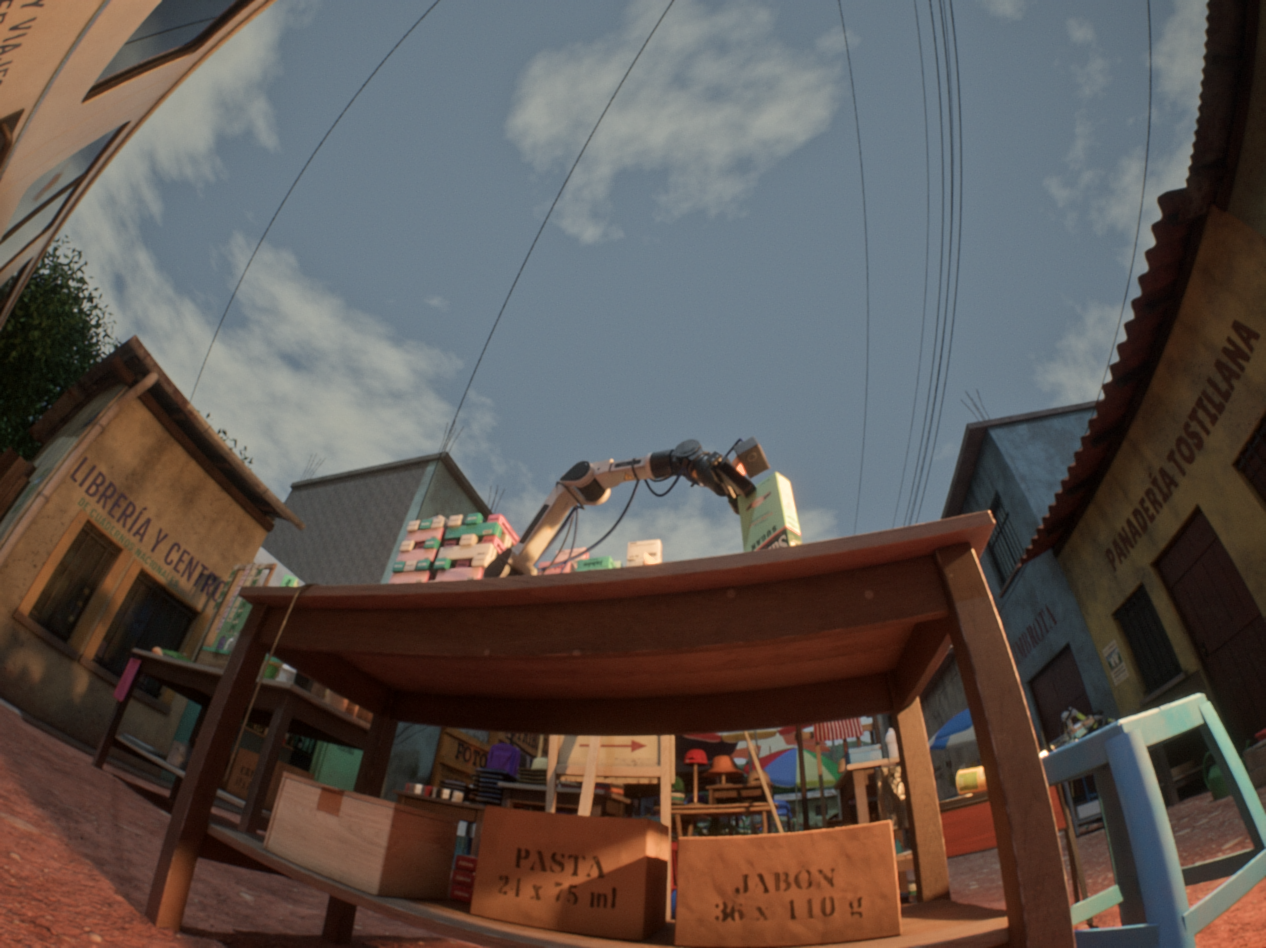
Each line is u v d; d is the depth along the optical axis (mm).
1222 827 764
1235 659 1902
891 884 450
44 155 587
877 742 3197
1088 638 3935
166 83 879
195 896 652
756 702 1013
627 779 2229
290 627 872
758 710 999
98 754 1552
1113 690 3390
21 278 1265
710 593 700
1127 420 3181
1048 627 4816
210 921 557
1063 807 798
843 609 621
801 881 493
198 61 908
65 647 2079
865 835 508
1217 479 2163
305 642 833
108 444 2757
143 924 392
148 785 1923
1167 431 2692
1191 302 2199
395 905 501
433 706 1206
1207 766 1812
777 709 987
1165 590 2786
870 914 431
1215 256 1859
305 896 1090
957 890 1779
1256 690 1637
